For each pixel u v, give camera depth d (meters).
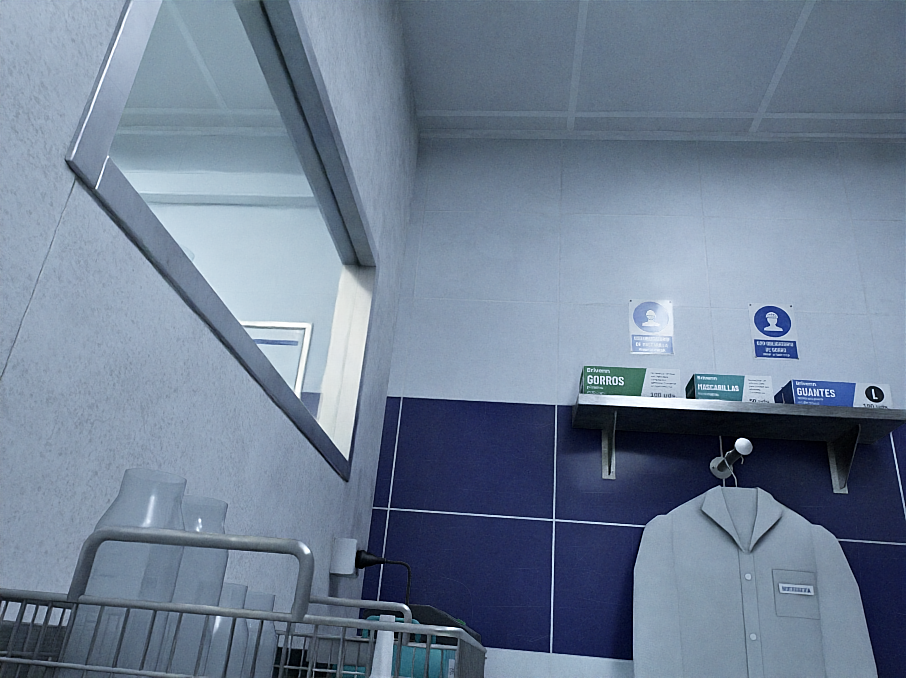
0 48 0.520
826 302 2.077
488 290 2.187
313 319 2.194
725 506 1.704
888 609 1.722
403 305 2.189
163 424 0.780
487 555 1.853
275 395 1.114
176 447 0.812
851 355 2.002
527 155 2.394
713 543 1.675
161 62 2.272
